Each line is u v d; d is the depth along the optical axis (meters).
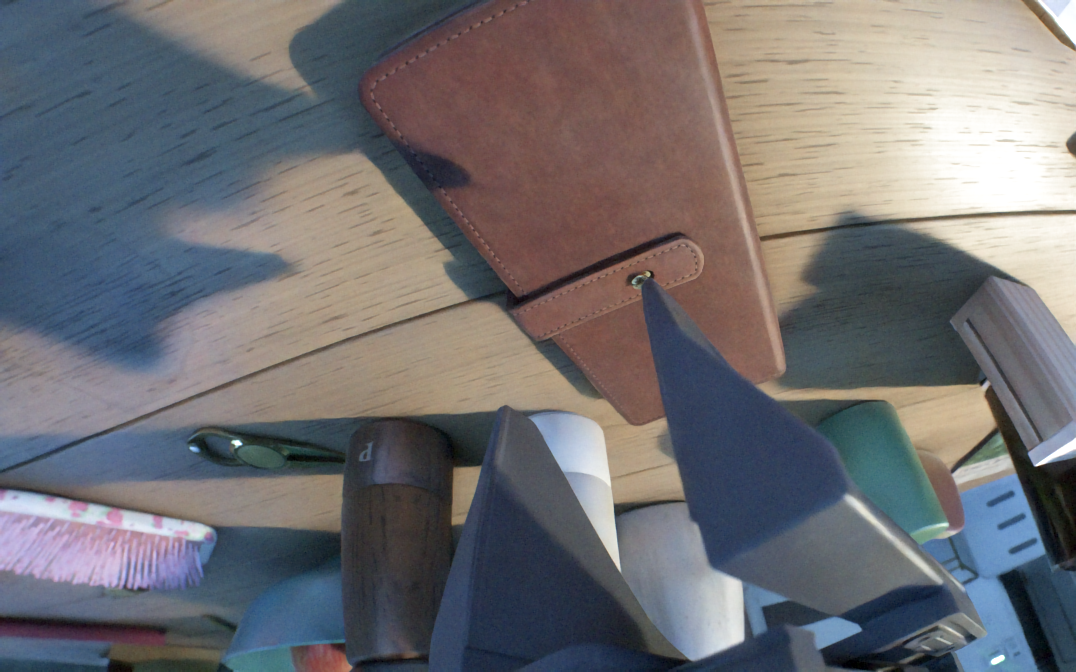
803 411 0.318
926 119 0.149
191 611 0.311
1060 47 0.128
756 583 0.065
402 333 0.161
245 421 0.160
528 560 0.108
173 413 0.137
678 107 0.110
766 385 0.277
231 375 0.138
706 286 0.171
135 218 0.079
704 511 0.064
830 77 0.128
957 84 0.138
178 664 0.375
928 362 0.309
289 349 0.143
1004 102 0.147
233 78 0.069
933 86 0.137
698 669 0.061
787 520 0.056
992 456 0.555
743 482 0.062
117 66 0.053
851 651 0.092
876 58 0.125
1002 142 0.164
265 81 0.073
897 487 0.299
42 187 0.059
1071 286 0.275
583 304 0.156
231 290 0.112
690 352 0.084
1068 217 0.213
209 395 0.140
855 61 0.125
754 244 0.162
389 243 0.128
